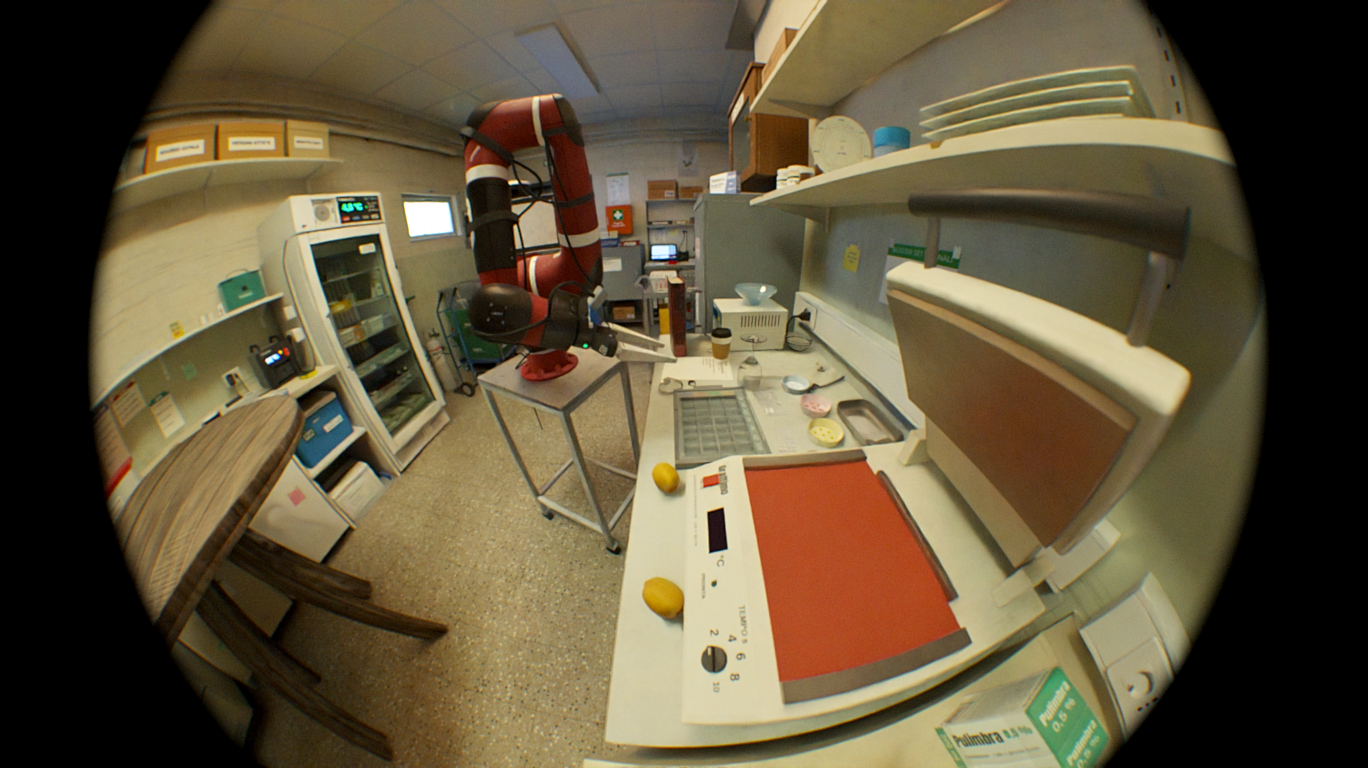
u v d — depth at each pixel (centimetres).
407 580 79.4
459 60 111.5
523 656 65.1
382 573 77.6
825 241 83.5
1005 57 13.3
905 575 20.6
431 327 228.9
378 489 119.4
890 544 24.4
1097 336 5.9
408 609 67.8
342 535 84.3
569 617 81.9
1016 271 24.5
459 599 79.3
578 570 101.1
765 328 90.6
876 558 23.3
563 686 57.9
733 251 102.3
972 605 15.1
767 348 94.1
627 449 173.6
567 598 89.1
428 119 173.3
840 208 71.5
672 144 303.7
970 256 32.5
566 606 85.9
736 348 93.4
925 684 13.5
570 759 35.6
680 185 328.7
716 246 101.5
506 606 81.7
